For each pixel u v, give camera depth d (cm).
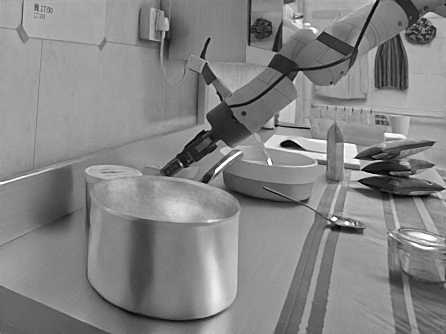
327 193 109.9
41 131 81.3
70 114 89.2
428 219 93.9
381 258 72.3
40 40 81.1
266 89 72.2
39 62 80.8
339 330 51.3
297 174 99.6
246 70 217.6
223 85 79.4
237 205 61.7
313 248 74.9
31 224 75.5
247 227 83.4
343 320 53.4
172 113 135.5
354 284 62.8
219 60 117.0
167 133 128.9
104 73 100.7
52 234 74.9
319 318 53.6
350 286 62.1
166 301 51.4
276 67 73.8
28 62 78.2
